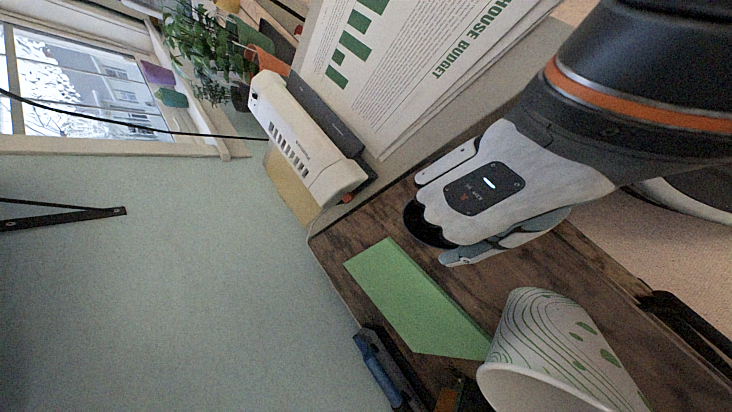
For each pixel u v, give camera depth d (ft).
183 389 0.848
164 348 0.895
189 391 0.853
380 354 1.116
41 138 1.143
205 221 1.357
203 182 1.544
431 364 0.969
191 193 1.436
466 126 0.608
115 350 0.824
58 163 1.143
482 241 0.390
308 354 1.162
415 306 0.880
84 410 0.706
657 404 0.454
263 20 1.666
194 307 1.039
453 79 0.577
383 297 1.031
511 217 0.278
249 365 1.002
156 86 2.328
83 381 0.742
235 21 1.459
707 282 1.613
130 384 0.789
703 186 1.091
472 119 0.591
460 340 0.760
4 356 0.696
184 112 2.248
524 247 0.545
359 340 1.143
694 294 1.674
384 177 0.899
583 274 0.476
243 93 1.748
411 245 0.830
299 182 1.485
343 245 1.214
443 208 0.381
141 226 1.150
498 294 0.635
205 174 1.601
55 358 0.743
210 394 0.877
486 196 0.299
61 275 0.880
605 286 0.456
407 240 0.837
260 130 2.402
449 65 0.574
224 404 0.879
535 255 0.533
